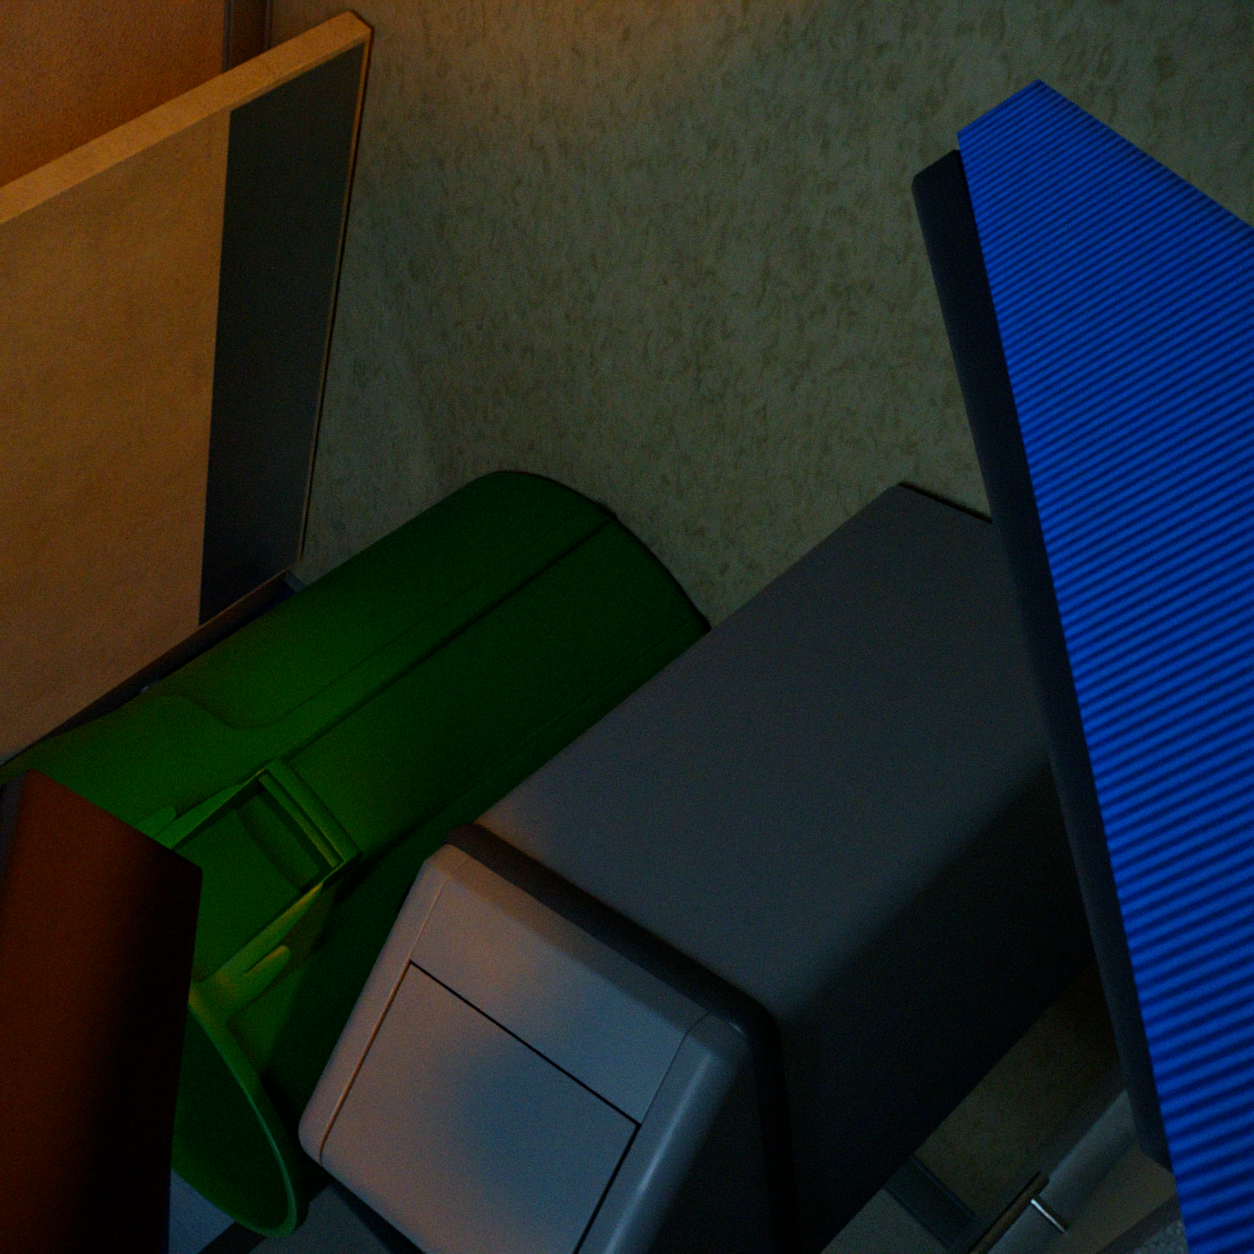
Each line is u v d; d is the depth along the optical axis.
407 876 2.119
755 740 1.739
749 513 2.220
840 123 1.802
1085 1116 1.806
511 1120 1.574
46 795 0.077
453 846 1.688
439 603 2.293
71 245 2.081
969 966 1.737
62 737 2.195
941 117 1.714
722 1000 1.517
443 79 2.183
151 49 2.252
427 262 2.403
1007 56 1.628
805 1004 1.538
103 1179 0.070
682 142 1.966
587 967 1.569
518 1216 1.551
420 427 2.628
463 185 2.265
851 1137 1.695
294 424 2.750
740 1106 1.523
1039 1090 2.439
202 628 3.078
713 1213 1.561
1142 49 1.531
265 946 1.987
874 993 1.618
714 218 1.994
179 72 2.318
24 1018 0.071
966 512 1.967
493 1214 1.564
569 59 2.017
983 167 0.056
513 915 1.620
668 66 1.920
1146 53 1.531
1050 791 1.720
